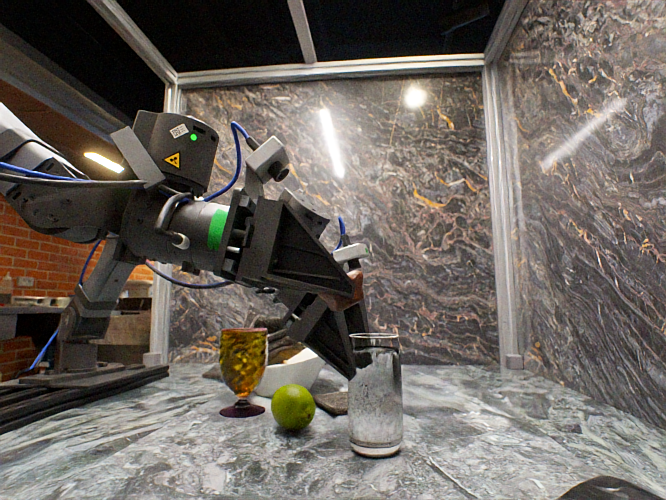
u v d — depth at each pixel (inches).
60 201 12.95
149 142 13.84
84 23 94.84
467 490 14.43
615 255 25.32
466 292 46.77
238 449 19.06
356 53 98.77
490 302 46.35
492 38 45.27
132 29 42.43
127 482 15.12
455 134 49.57
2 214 113.90
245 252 12.34
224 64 113.16
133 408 26.75
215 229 12.97
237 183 51.46
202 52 99.88
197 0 79.89
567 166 31.66
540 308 37.67
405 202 48.98
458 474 15.90
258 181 14.18
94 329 30.94
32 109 88.82
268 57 100.06
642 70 22.51
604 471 16.11
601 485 14.43
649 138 21.88
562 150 32.43
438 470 16.38
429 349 46.27
